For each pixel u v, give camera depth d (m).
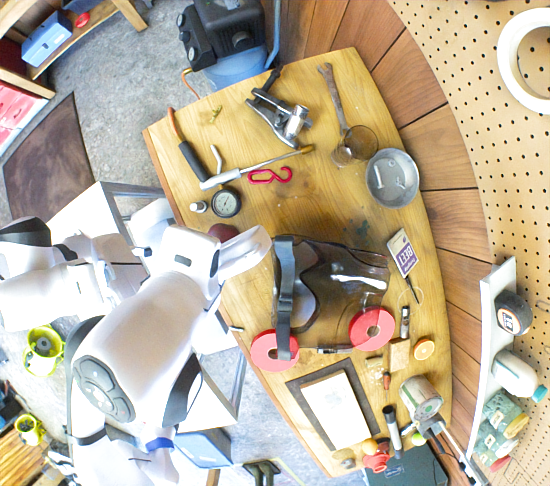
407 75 0.391
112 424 1.756
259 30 0.604
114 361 0.133
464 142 0.335
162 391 0.161
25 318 0.211
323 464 0.691
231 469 1.815
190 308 0.222
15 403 1.754
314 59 0.507
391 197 0.550
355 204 0.556
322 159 0.542
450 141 0.371
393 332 0.603
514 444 0.227
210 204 0.557
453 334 0.588
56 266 0.278
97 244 0.374
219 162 0.526
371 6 0.345
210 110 0.526
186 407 0.196
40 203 1.437
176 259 0.243
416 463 0.896
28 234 0.264
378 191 0.548
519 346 0.279
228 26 0.543
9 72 0.772
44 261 0.295
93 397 0.130
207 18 0.515
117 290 0.332
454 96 0.283
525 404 0.243
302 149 0.518
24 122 1.297
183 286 0.230
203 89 1.349
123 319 0.165
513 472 0.228
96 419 0.205
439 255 0.566
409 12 0.254
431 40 0.256
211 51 0.638
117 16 1.230
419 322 0.599
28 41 0.793
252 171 0.539
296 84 0.517
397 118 0.508
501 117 0.214
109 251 0.389
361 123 0.529
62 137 1.368
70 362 0.190
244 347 0.607
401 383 0.630
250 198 0.555
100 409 0.132
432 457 0.874
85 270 0.268
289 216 0.560
